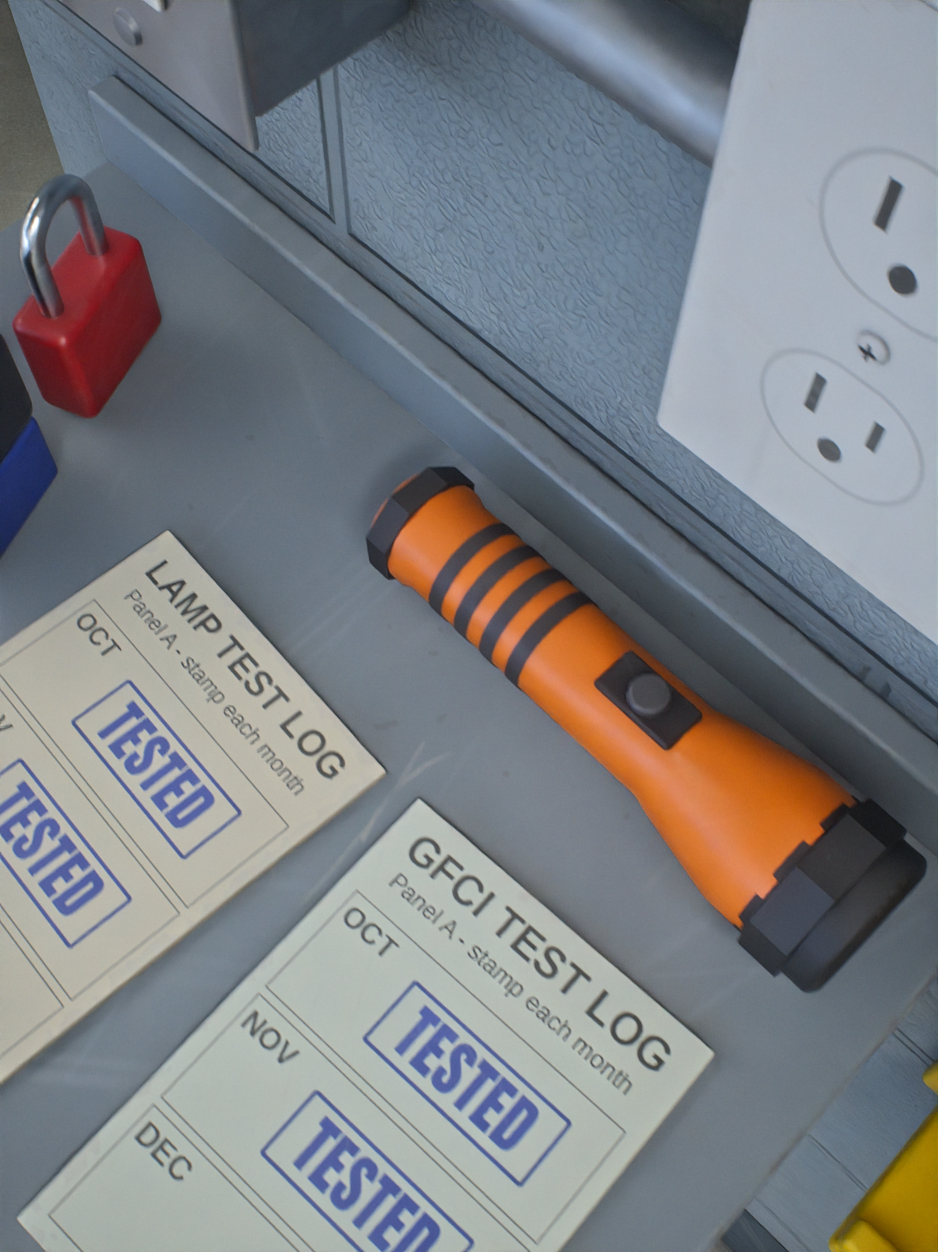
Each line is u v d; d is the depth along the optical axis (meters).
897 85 0.178
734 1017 0.361
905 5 0.169
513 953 0.364
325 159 0.398
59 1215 0.334
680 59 0.229
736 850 0.340
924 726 0.364
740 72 0.197
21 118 1.518
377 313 0.421
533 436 0.402
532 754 0.392
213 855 0.374
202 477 0.430
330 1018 0.356
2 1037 0.352
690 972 0.366
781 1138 0.348
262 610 0.410
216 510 0.424
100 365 0.424
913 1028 0.503
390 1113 0.346
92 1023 0.357
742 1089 0.353
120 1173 0.339
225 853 0.374
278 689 0.396
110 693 0.394
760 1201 0.862
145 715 0.391
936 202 0.186
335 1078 0.349
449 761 0.390
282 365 0.449
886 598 0.255
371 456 0.434
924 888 0.377
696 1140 0.347
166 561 0.413
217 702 0.393
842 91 0.185
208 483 0.429
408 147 0.362
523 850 0.379
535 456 0.400
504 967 0.362
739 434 0.254
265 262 0.444
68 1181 0.338
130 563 0.412
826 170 0.196
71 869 0.372
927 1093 0.535
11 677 0.396
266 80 0.298
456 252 0.379
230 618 0.405
